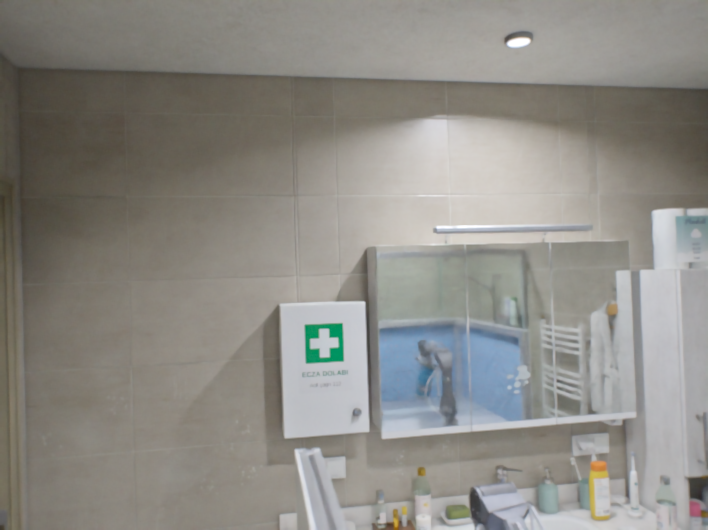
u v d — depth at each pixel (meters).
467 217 2.254
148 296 2.034
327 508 0.816
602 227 2.358
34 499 1.953
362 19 1.689
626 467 2.353
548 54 2.010
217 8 1.592
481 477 2.241
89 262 2.001
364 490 2.157
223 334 2.078
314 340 1.994
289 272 2.124
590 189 2.352
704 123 2.456
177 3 1.556
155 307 2.037
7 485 1.812
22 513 1.878
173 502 2.034
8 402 1.823
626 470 2.353
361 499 2.155
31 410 1.958
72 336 1.986
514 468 2.266
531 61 2.072
